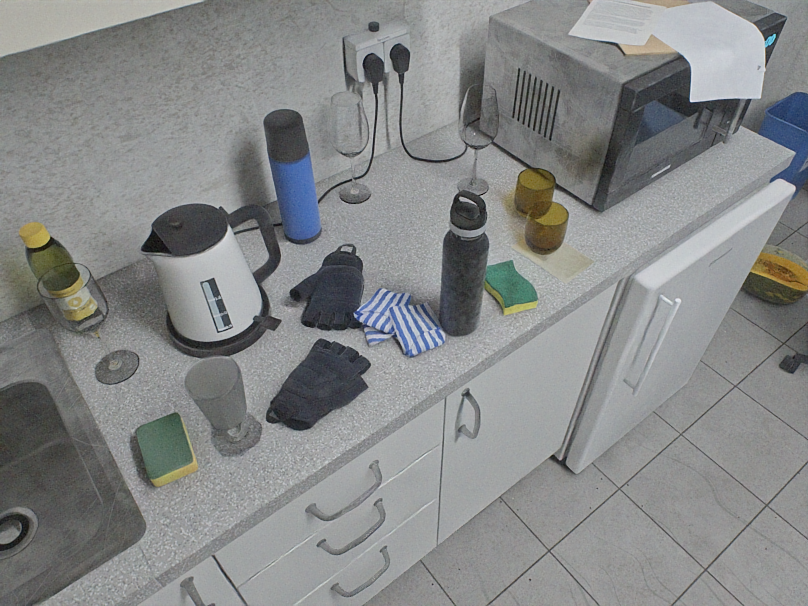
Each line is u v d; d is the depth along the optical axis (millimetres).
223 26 1050
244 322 1049
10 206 1009
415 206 1327
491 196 1349
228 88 1123
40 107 949
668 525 1780
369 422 973
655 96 1136
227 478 911
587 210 1317
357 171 1411
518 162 1433
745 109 1433
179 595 928
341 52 1227
